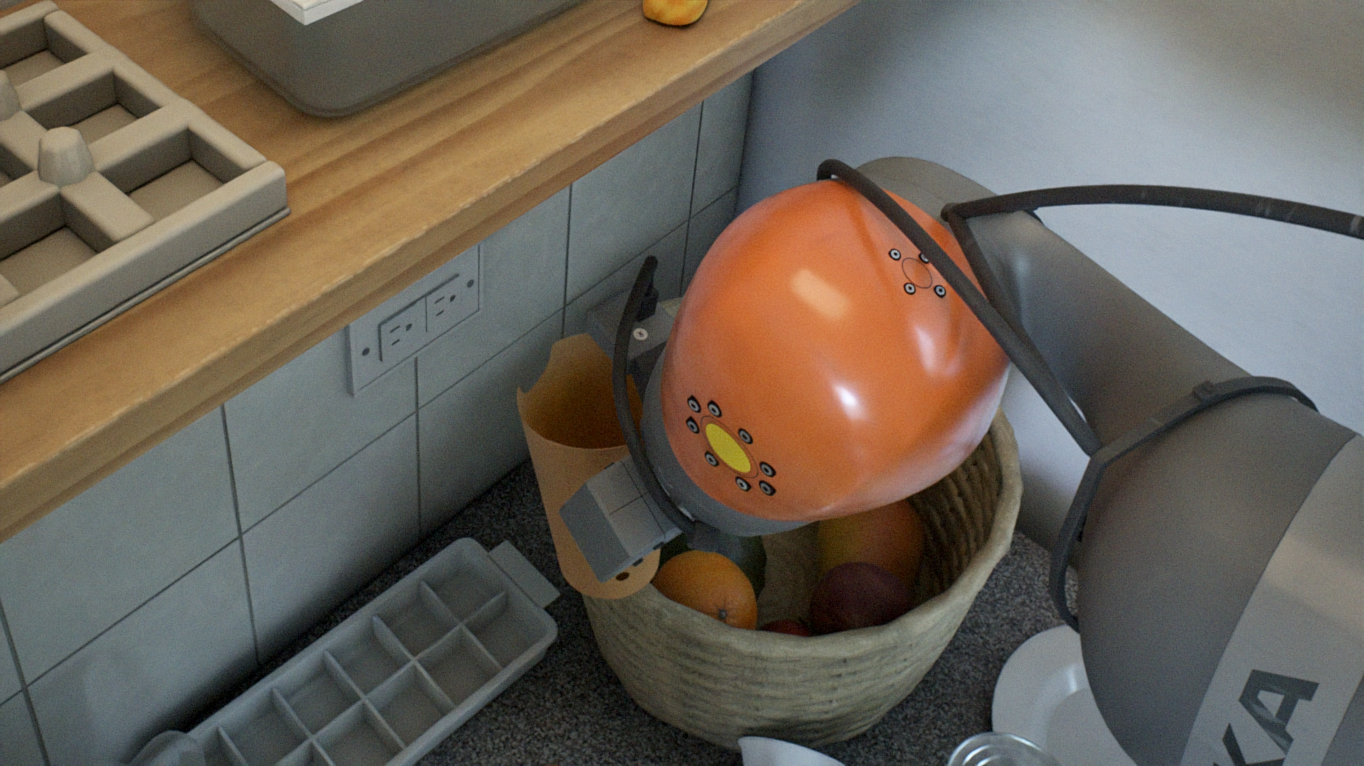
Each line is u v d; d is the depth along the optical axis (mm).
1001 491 948
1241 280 916
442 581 1048
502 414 1096
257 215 501
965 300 495
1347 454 450
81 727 876
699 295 551
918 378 500
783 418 515
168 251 474
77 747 882
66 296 448
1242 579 424
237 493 893
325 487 962
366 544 1031
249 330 466
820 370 502
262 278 486
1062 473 1090
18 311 440
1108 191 469
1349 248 855
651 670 918
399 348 942
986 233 582
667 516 639
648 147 1087
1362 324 868
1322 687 404
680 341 561
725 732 933
